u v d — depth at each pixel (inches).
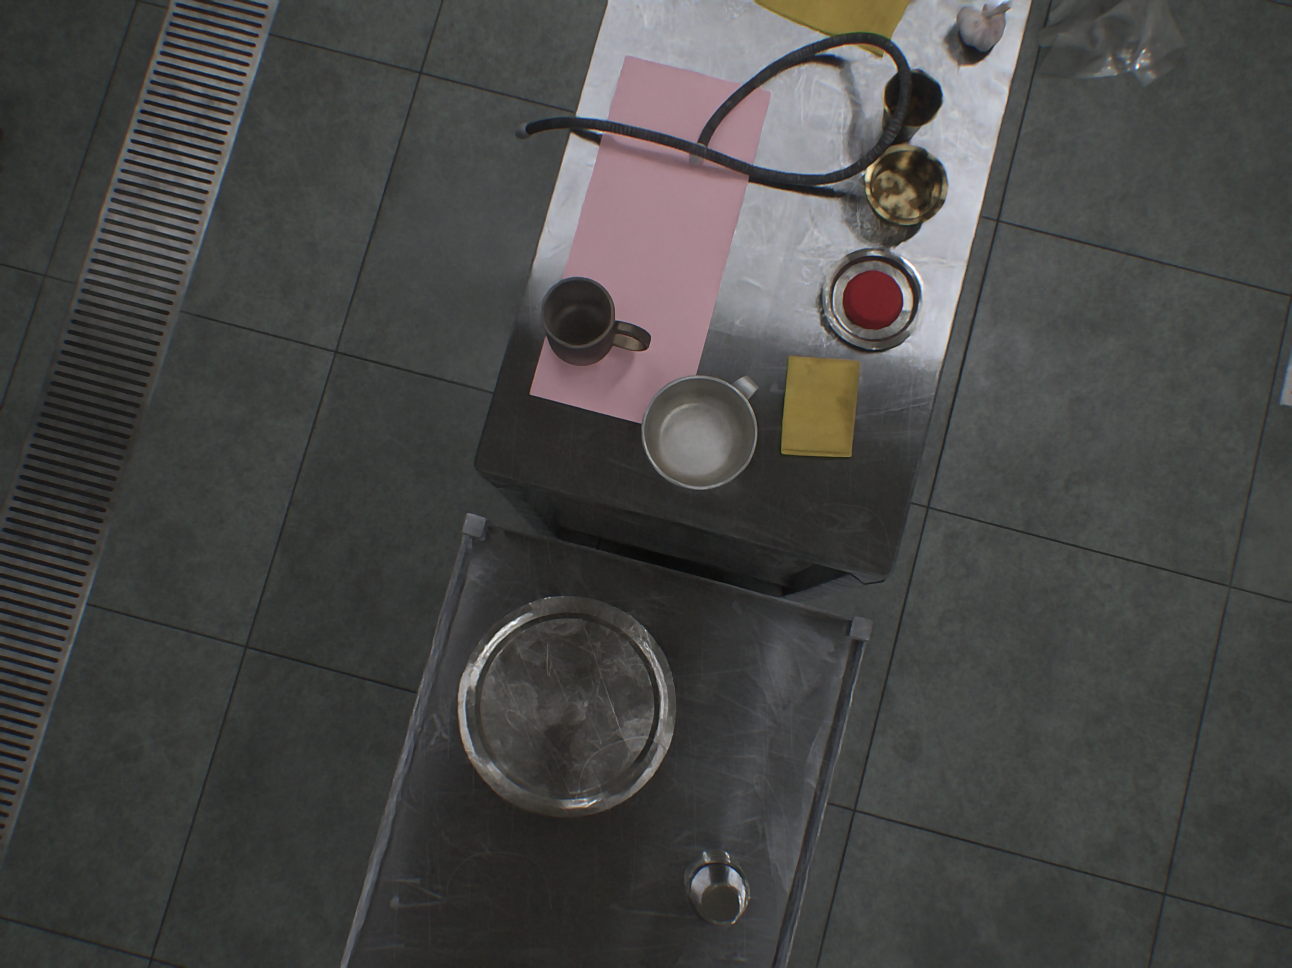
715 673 58.74
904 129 59.10
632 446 59.19
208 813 90.15
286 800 90.28
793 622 59.04
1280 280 95.16
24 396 93.65
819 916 89.51
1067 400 93.99
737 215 60.49
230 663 91.41
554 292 56.39
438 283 94.82
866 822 90.29
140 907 89.36
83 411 93.53
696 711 58.53
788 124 61.09
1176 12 97.64
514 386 59.50
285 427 93.47
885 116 59.40
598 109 61.13
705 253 60.26
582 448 59.17
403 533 92.58
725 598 59.16
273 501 92.82
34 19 97.14
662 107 61.11
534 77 96.77
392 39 97.08
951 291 60.14
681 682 58.69
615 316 59.87
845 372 59.28
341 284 94.78
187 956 88.98
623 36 61.58
